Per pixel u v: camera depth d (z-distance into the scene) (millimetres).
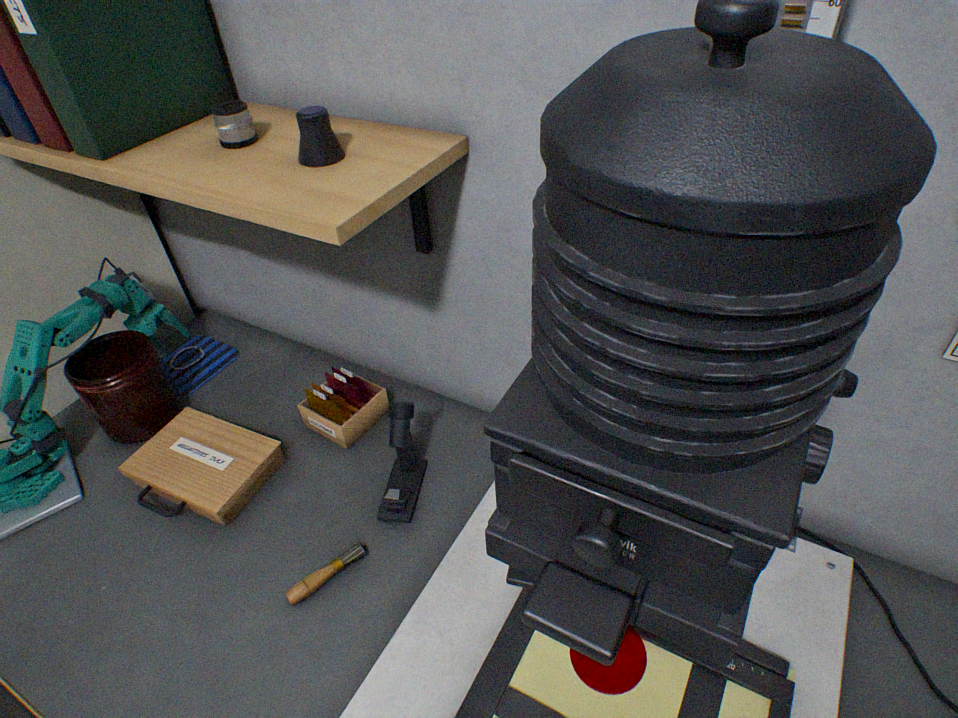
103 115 660
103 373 975
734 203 183
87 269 1030
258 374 1077
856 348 602
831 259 201
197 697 660
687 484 271
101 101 654
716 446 259
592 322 247
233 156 665
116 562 796
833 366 248
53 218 957
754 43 216
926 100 453
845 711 617
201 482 837
